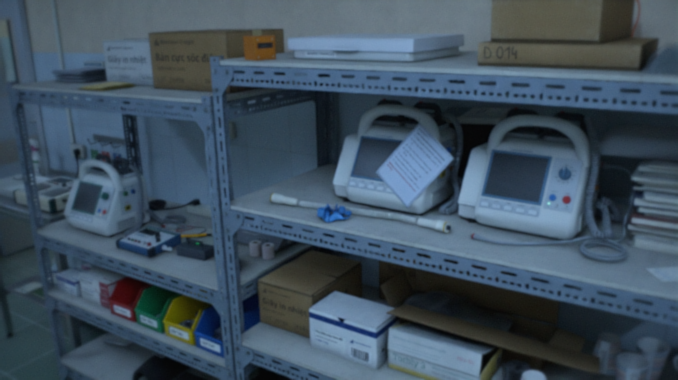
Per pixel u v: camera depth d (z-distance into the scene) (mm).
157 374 2591
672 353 1906
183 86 2095
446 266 1527
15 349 3333
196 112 1876
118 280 2516
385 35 1773
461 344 1761
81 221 2562
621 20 1466
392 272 2264
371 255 1648
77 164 3398
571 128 1516
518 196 1583
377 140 1842
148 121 3027
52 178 3172
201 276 2133
